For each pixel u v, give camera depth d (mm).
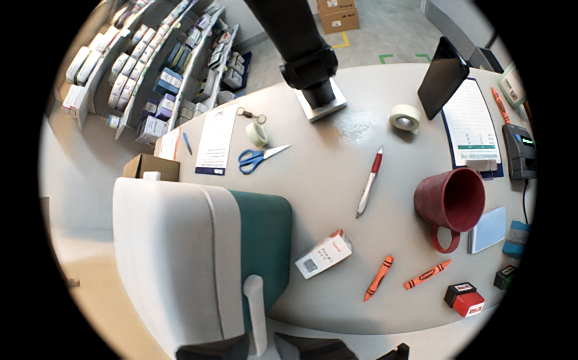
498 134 126
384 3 1111
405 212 213
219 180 388
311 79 188
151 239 71
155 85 742
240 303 127
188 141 490
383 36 1093
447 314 117
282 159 322
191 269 87
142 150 891
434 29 822
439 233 177
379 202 235
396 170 231
